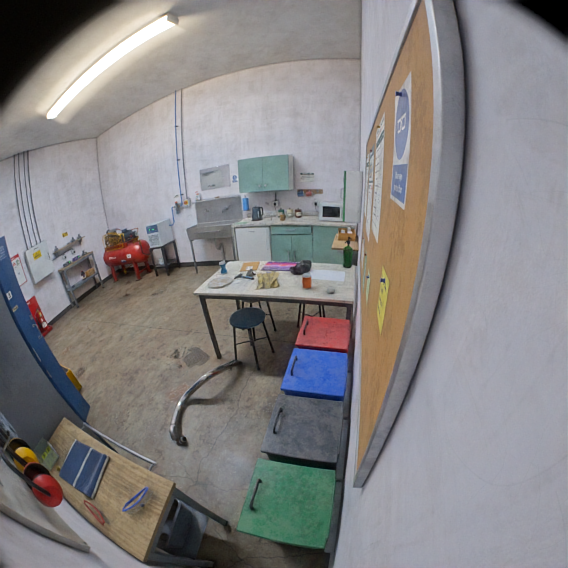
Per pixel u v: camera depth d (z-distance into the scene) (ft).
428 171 0.459
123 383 6.290
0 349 1.319
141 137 8.826
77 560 0.489
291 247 11.040
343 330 5.278
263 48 4.789
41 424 2.063
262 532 2.145
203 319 9.252
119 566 0.875
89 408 4.975
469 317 0.396
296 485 2.671
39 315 7.919
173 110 7.920
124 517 1.659
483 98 0.202
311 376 4.204
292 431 3.327
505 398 0.258
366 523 1.000
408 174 0.659
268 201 11.497
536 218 0.186
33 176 4.623
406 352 0.664
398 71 0.539
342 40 4.329
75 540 0.660
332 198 11.013
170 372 6.838
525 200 0.200
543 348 0.192
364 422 1.469
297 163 10.058
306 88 7.347
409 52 0.350
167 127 8.624
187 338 8.249
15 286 2.285
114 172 10.205
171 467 4.394
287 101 7.896
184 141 9.325
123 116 7.279
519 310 0.243
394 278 0.939
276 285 5.944
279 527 2.212
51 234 7.910
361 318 2.913
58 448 2.043
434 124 0.333
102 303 11.059
